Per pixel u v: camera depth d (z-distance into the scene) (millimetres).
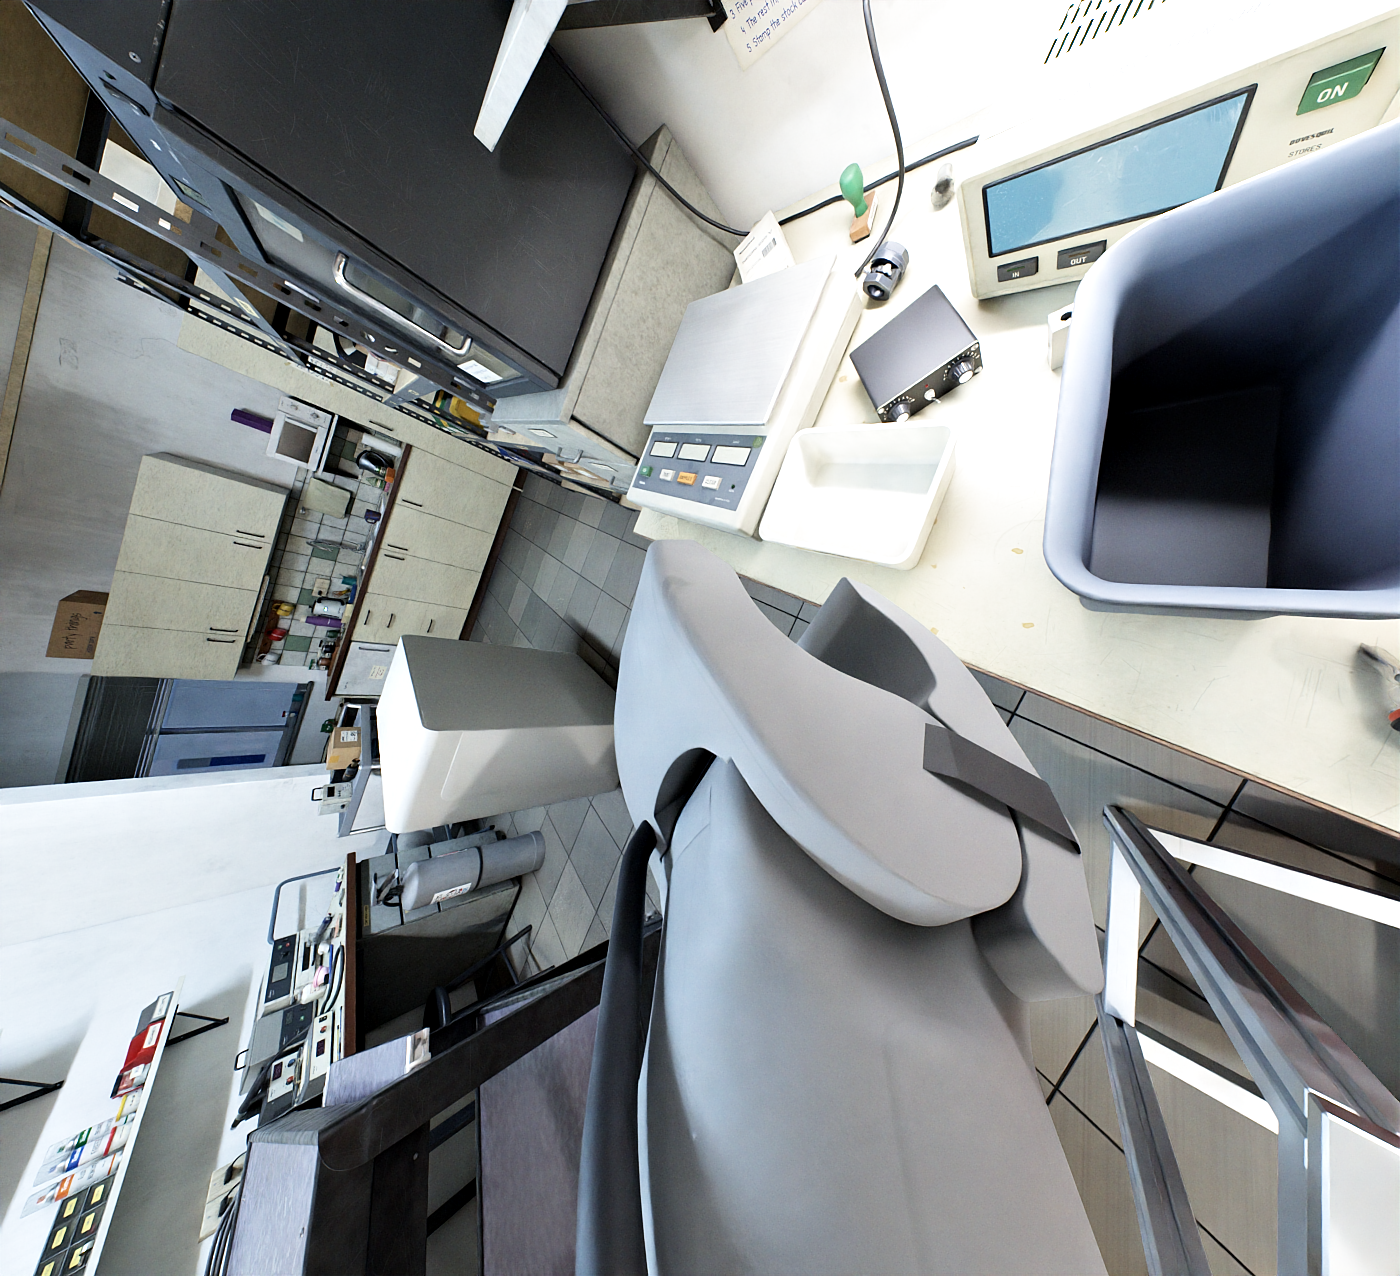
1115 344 239
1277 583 222
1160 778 746
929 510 323
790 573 465
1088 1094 726
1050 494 200
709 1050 51
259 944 2021
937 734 79
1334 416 194
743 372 461
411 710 1255
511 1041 569
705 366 516
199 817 1967
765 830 64
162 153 430
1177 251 197
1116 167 251
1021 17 360
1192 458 261
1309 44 184
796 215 582
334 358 1284
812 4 402
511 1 416
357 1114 450
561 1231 663
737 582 106
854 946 55
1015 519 324
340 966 1535
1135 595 173
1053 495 199
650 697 99
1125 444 285
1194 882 444
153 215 563
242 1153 1395
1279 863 581
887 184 485
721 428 499
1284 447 231
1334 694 211
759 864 60
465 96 439
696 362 532
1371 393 176
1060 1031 765
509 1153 796
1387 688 201
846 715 75
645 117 577
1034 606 305
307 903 2267
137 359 2375
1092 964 53
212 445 2674
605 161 545
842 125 491
